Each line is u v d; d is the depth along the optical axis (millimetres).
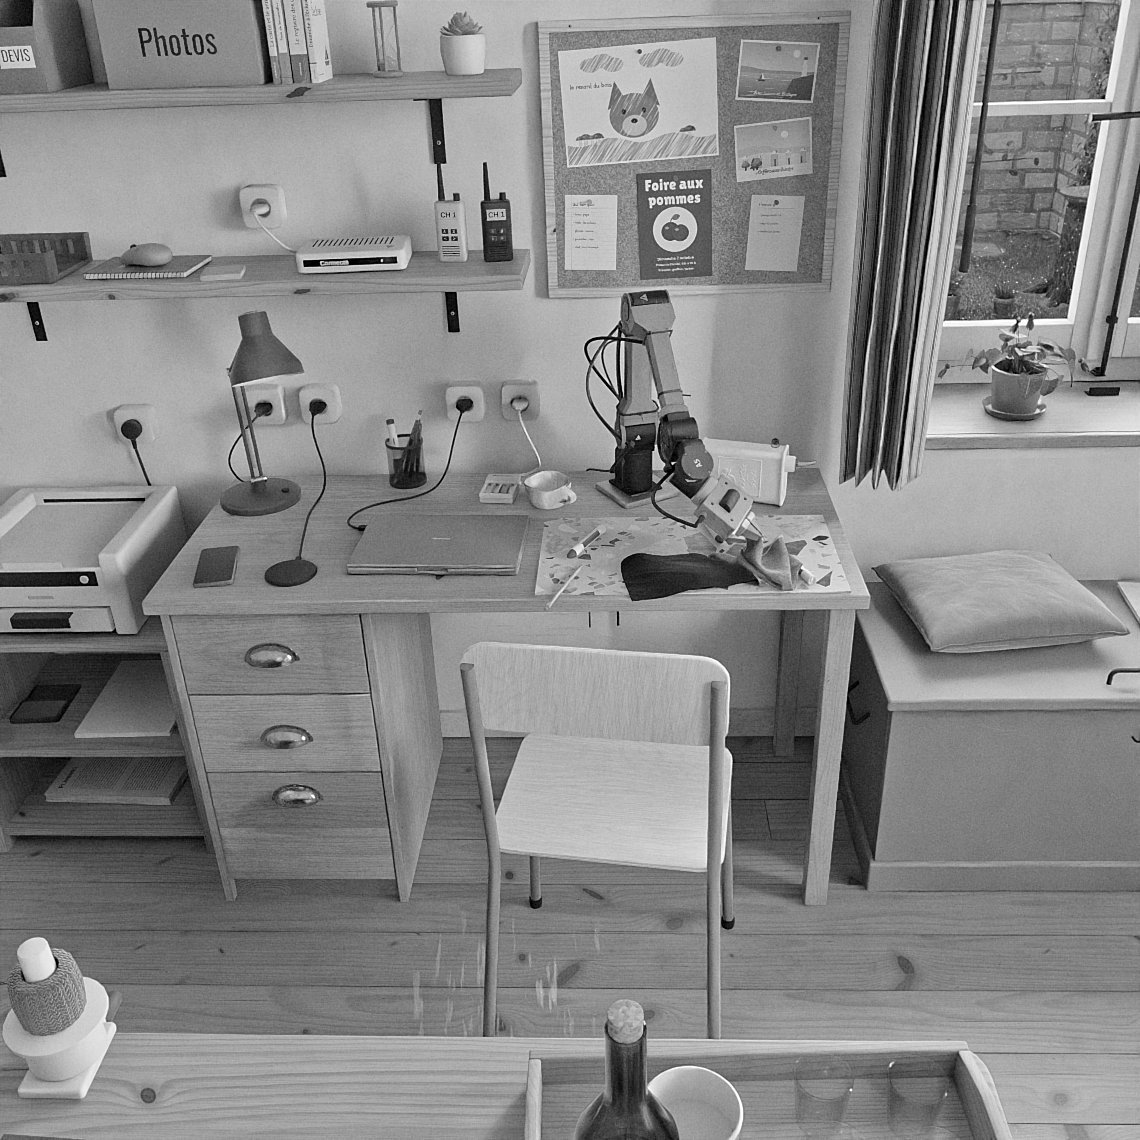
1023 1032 2045
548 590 2024
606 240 2299
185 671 2131
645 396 2278
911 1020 2077
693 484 2005
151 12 1957
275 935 2313
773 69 2138
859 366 2269
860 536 2602
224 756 2222
